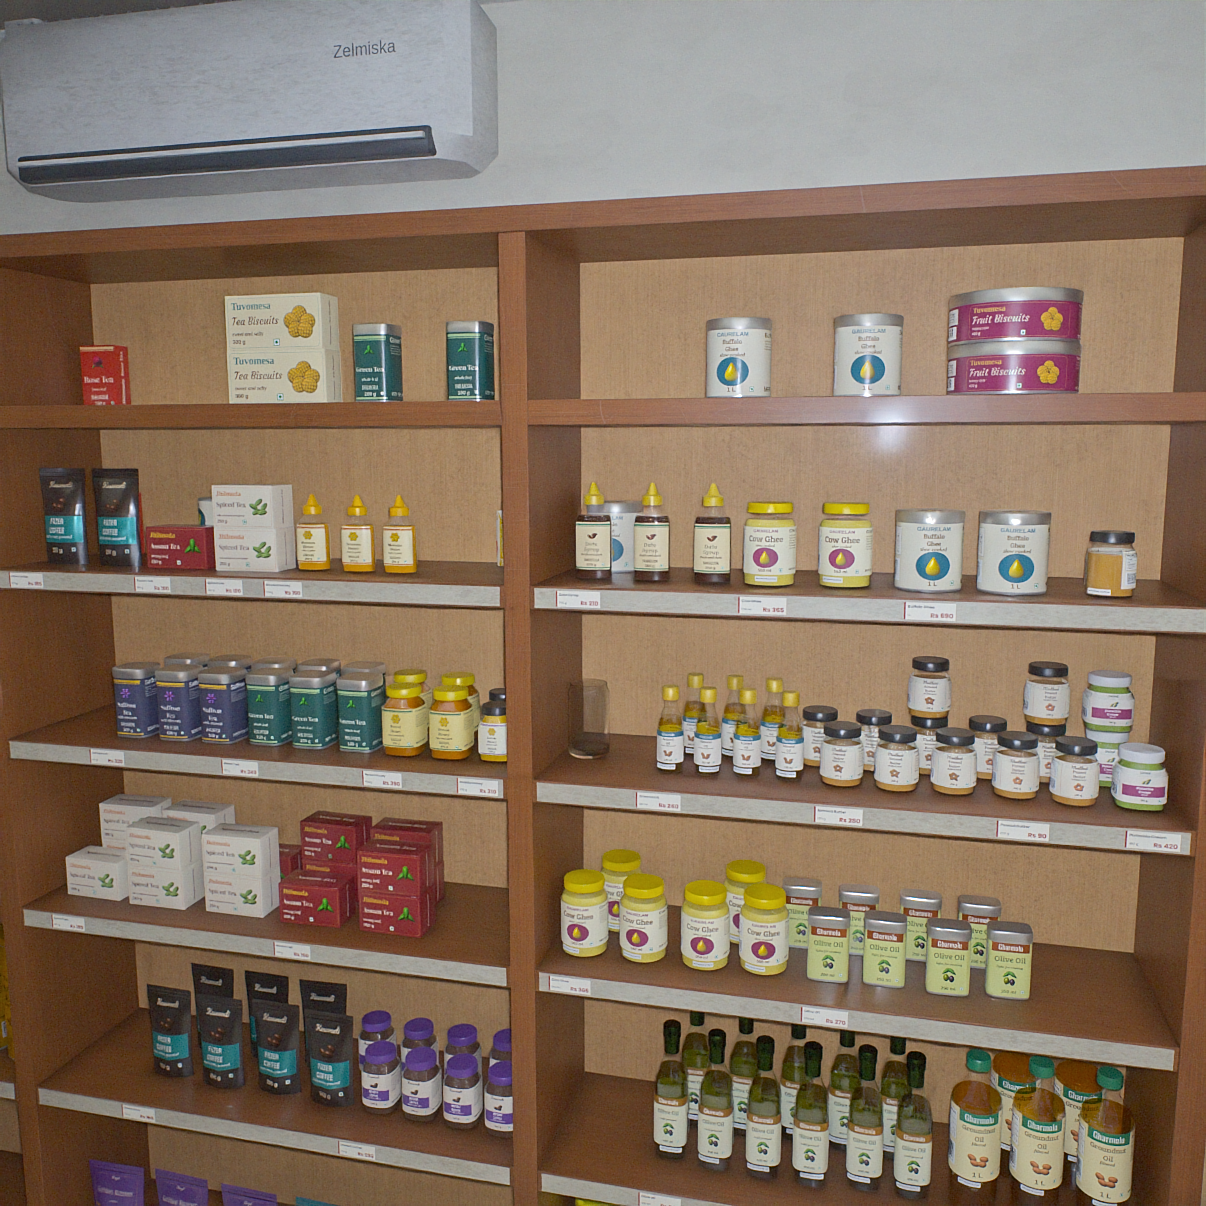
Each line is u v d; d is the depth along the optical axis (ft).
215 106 6.314
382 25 6.005
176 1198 7.379
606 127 6.428
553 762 6.269
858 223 5.355
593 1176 6.233
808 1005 5.739
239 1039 7.070
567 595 5.749
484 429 6.829
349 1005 7.665
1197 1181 5.368
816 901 6.301
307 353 6.197
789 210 5.193
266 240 5.875
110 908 6.921
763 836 6.751
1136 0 5.672
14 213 7.491
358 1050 7.528
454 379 6.000
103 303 7.370
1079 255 5.866
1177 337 5.788
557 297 6.110
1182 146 5.713
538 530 5.910
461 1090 6.599
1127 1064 5.369
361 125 6.114
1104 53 5.742
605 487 6.689
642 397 6.556
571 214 5.451
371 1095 6.778
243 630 7.455
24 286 6.813
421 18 5.947
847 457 6.310
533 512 5.815
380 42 6.016
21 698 6.898
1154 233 5.629
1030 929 5.758
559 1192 6.259
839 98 6.092
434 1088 6.724
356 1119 6.762
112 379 7.202
